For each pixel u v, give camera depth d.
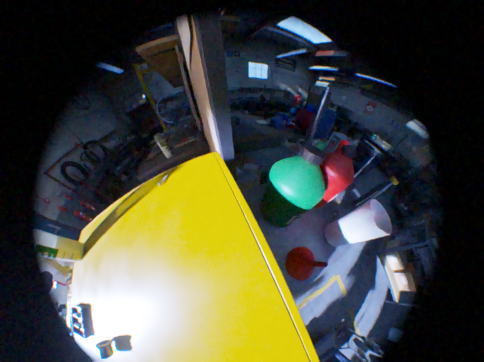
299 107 2.225
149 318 0.067
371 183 1.486
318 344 0.366
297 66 1.713
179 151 0.649
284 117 0.578
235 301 0.084
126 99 1.282
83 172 0.635
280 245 0.293
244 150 0.751
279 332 0.062
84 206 0.816
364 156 1.671
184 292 0.089
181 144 0.678
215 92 0.116
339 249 0.258
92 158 0.951
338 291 0.703
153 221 0.136
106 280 0.082
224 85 0.108
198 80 0.149
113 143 1.603
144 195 0.168
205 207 0.141
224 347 0.056
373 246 0.834
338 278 0.778
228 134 0.212
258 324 0.069
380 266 0.655
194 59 0.086
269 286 0.089
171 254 0.111
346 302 0.604
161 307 0.077
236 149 0.740
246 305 0.081
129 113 1.605
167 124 2.867
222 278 0.097
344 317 0.515
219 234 0.121
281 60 1.542
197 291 0.090
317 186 0.153
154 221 0.136
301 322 0.064
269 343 0.056
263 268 0.099
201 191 0.156
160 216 0.139
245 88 2.735
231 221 0.128
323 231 0.297
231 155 0.275
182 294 0.087
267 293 0.086
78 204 0.697
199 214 0.136
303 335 0.055
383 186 0.168
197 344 0.057
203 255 0.110
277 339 0.058
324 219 0.318
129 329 0.050
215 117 0.164
